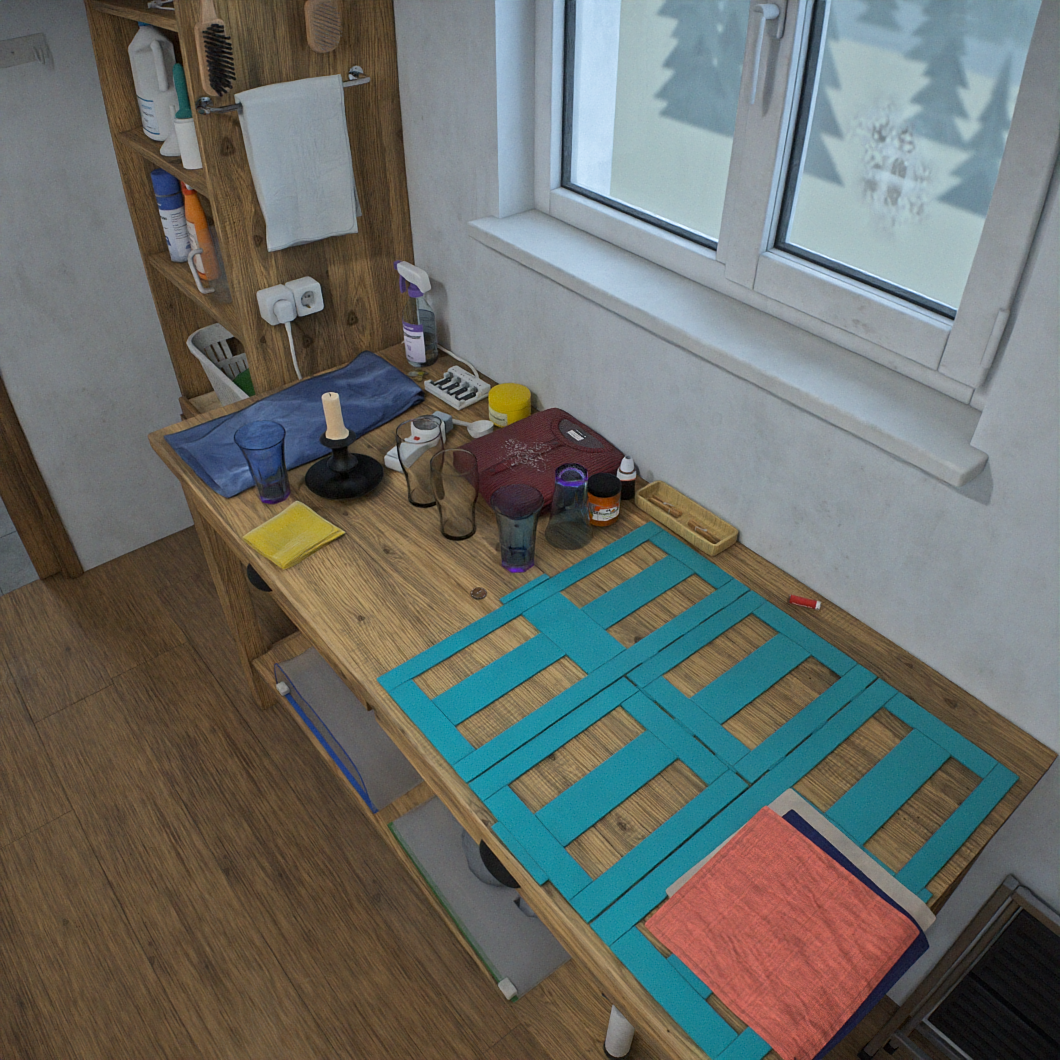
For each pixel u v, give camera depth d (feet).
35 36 6.136
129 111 6.530
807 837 3.575
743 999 3.097
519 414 5.837
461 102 5.350
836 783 3.800
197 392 8.221
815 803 3.725
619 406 5.390
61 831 6.710
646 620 4.534
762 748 3.918
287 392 6.118
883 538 4.229
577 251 5.165
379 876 6.487
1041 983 4.278
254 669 7.234
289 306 5.885
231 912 6.260
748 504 4.860
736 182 4.353
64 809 6.864
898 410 3.855
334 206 5.667
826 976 3.136
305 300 6.085
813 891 3.394
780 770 3.832
